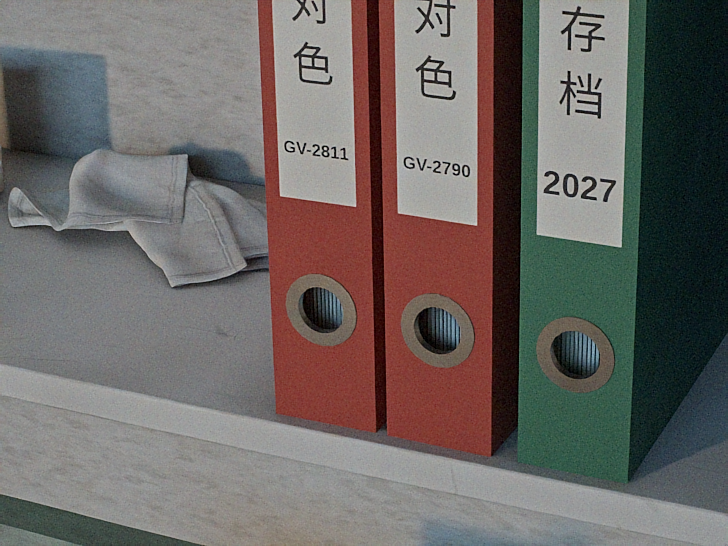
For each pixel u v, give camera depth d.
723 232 0.939
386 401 0.896
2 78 1.279
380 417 0.891
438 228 0.830
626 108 0.768
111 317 1.022
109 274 1.079
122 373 0.955
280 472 1.302
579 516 0.843
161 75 1.219
